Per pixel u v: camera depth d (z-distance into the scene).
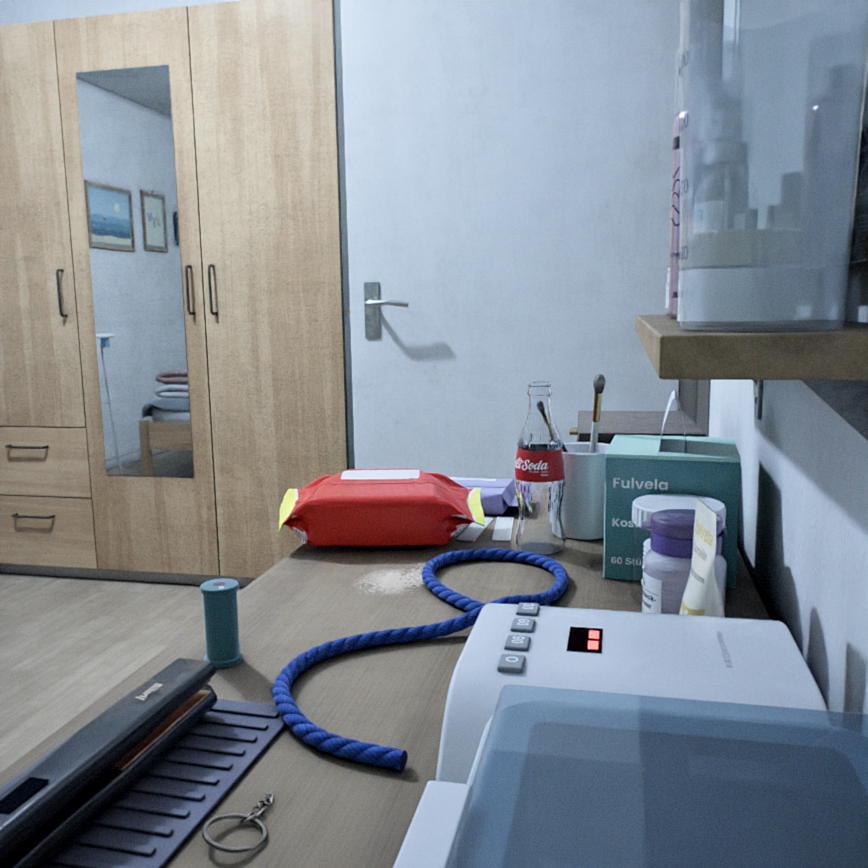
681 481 0.746
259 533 2.983
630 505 0.763
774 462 0.744
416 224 2.191
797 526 0.644
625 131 2.044
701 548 0.539
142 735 0.442
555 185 2.100
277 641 0.645
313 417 2.871
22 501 3.180
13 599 2.999
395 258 2.217
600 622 0.449
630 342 2.119
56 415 3.090
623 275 2.097
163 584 3.137
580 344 2.146
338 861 0.388
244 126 2.765
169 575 3.147
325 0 2.645
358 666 0.598
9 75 2.921
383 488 0.893
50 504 3.155
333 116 2.696
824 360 0.324
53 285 3.010
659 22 1.991
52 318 3.032
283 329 2.845
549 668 0.394
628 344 2.120
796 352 0.326
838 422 0.530
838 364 0.323
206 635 0.599
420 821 0.229
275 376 2.878
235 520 2.996
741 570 0.797
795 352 0.326
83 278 2.980
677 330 0.388
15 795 0.377
